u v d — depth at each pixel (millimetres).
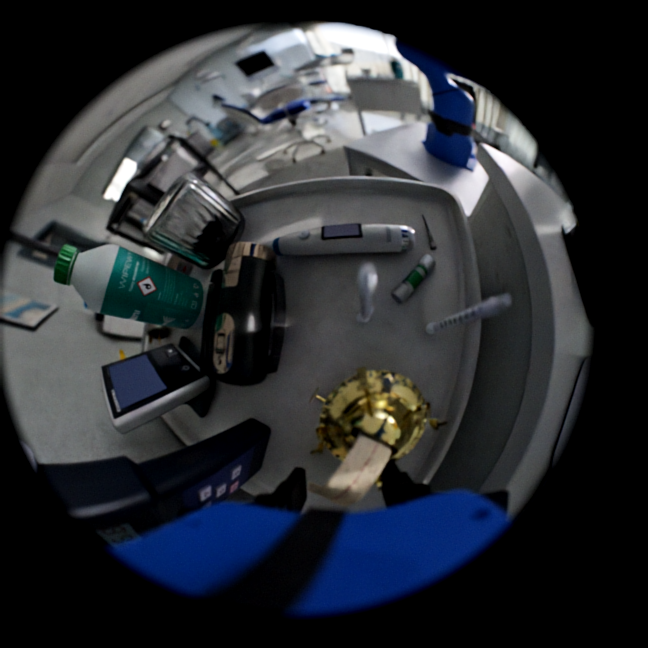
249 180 1586
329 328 150
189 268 245
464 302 101
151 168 476
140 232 2367
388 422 75
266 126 1152
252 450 120
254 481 146
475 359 81
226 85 1023
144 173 453
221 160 2229
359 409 93
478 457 60
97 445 91
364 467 65
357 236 125
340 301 150
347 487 60
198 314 194
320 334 152
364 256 147
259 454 135
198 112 1682
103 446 99
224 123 1926
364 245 129
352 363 137
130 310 117
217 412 184
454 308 108
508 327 77
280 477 140
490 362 99
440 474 101
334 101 880
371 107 367
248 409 168
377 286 139
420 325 119
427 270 114
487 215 91
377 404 90
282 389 157
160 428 230
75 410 103
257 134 1245
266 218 204
